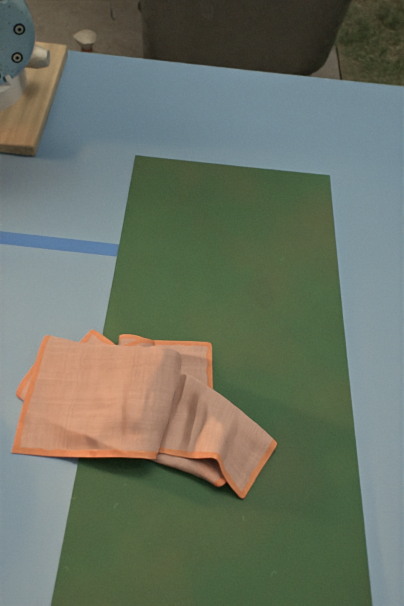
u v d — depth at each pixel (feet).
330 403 1.561
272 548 1.342
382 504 1.428
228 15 4.698
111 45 6.751
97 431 1.407
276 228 1.907
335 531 1.374
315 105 2.308
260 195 1.988
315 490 1.425
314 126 2.234
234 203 1.958
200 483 1.413
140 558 1.309
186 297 1.722
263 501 1.400
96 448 1.392
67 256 1.788
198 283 1.755
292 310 1.724
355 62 6.973
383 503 1.430
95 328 1.649
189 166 2.044
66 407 1.467
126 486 1.396
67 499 1.379
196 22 4.757
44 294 1.702
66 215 1.883
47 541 1.324
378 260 1.873
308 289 1.773
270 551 1.338
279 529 1.367
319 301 1.751
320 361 1.632
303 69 5.136
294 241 1.881
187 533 1.346
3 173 1.967
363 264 1.859
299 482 1.433
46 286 1.719
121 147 2.086
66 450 1.420
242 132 2.183
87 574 1.283
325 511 1.398
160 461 1.416
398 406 1.582
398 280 1.832
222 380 1.574
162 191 1.964
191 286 1.746
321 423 1.526
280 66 5.100
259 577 1.305
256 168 2.063
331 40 5.012
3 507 1.358
